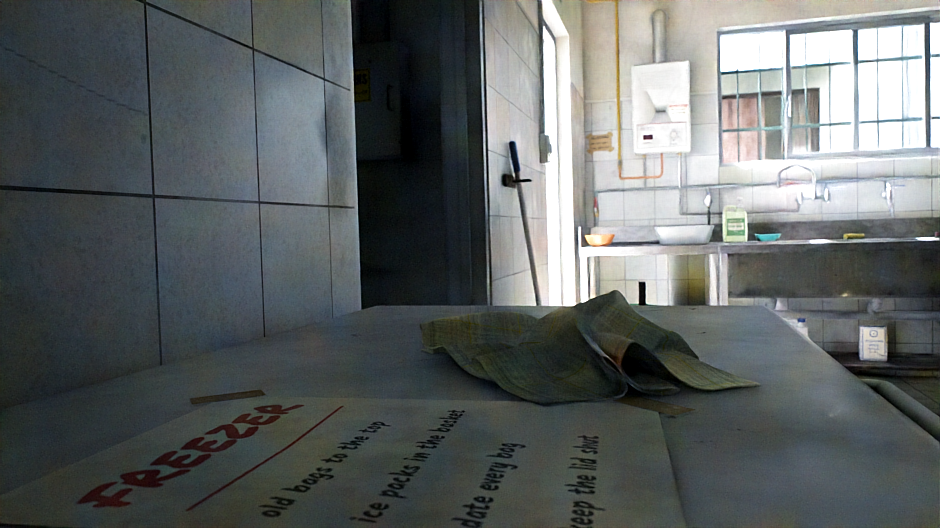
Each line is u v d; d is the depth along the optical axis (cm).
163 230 75.5
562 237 413.4
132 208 71.2
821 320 442.8
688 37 456.4
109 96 68.5
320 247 109.7
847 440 33.5
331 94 114.3
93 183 66.4
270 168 96.2
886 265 374.6
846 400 41.0
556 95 410.8
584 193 471.0
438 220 286.2
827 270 382.2
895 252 373.2
